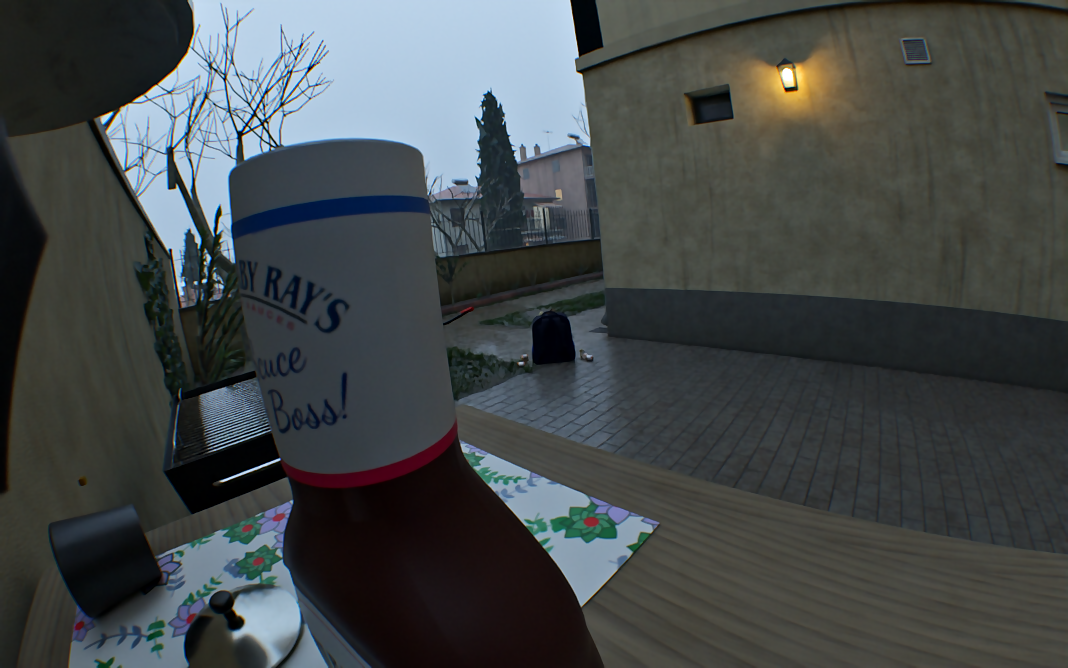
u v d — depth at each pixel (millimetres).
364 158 58
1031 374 1419
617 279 3825
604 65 3221
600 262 10665
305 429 63
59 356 426
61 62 80
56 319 434
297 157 52
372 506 68
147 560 203
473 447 445
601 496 334
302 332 59
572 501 330
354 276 60
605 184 3622
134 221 1511
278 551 278
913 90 1615
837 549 215
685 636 185
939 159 1653
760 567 222
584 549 271
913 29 1422
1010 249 1421
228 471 550
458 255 7390
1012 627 89
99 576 162
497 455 425
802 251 2572
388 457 68
